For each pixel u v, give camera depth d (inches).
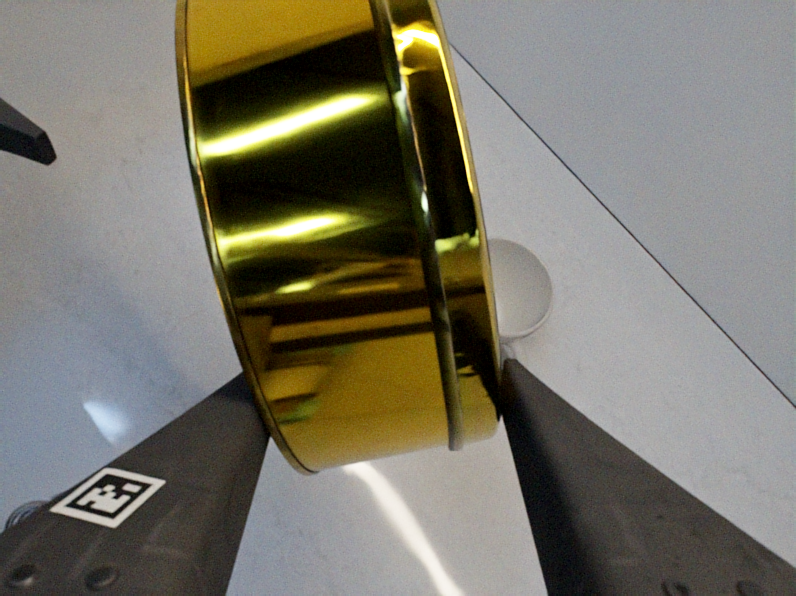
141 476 4.63
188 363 19.83
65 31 23.91
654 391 22.55
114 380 19.21
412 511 19.34
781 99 17.80
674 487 4.81
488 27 25.12
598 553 4.13
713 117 19.71
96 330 19.70
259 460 5.90
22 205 20.84
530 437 5.64
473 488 19.97
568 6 21.65
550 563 4.83
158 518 4.22
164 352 19.82
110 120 22.72
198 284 20.91
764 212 20.11
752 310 22.58
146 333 19.95
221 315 20.64
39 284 19.93
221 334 20.40
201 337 20.23
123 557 3.88
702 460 21.84
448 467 20.08
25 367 18.91
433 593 18.53
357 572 18.37
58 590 3.64
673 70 19.90
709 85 19.24
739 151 19.65
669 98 20.54
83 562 3.83
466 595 18.68
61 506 4.28
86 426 18.58
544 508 5.06
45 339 19.30
